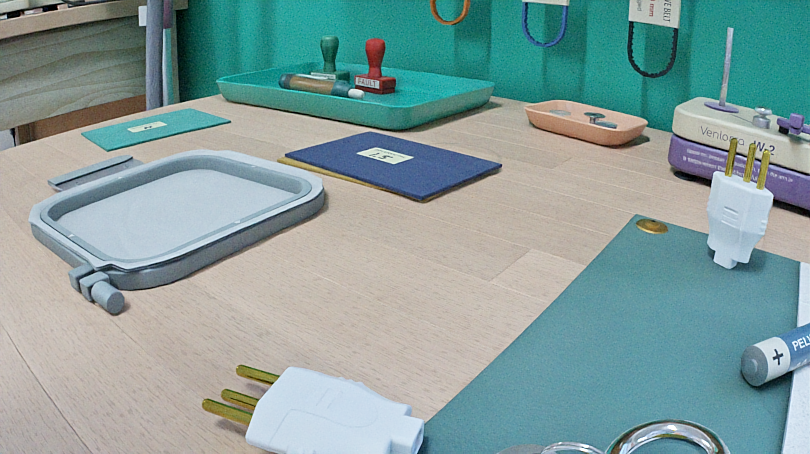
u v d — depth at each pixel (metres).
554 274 0.249
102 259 0.225
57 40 0.783
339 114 0.485
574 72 0.585
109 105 1.277
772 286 0.232
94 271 0.219
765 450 0.138
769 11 0.436
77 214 0.290
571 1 0.560
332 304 0.221
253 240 0.266
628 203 0.333
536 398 0.168
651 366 0.182
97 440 0.141
